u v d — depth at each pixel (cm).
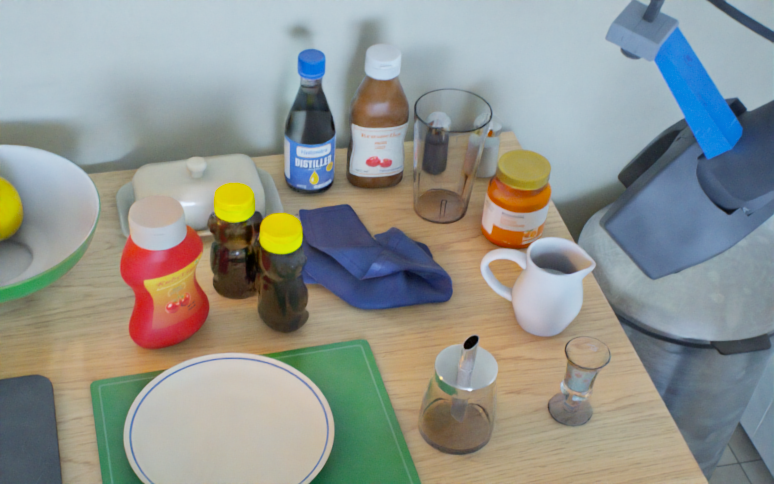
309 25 130.4
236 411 108.3
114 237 127.9
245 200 111.1
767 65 149.6
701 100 74.1
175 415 107.6
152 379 111.8
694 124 75.5
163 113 135.5
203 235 126.4
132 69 130.0
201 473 102.9
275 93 136.7
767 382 192.8
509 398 112.0
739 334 138.4
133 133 136.9
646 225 79.9
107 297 120.8
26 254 124.3
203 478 102.4
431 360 115.5
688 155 77.9
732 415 154.4
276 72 134.4
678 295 140.5
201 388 110.0
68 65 127.9
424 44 135.7
